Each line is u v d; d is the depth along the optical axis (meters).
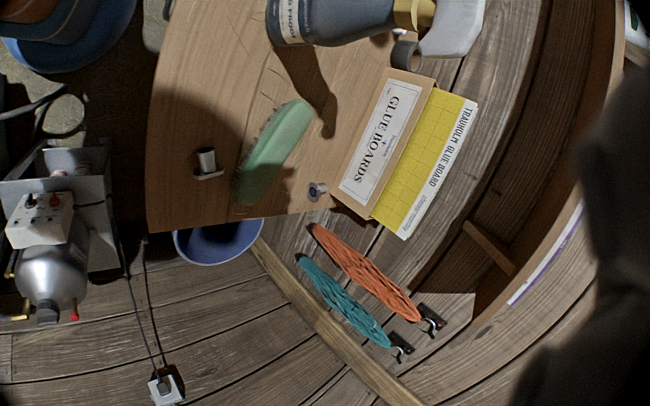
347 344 0.721
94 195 0.450
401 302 0.513
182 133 0.242
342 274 0.747
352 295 0.721
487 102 0.387
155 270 0.785
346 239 0.725
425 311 0.528
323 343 0.802
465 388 0.414
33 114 0.345
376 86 0.450
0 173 0.212
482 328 0.411
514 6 0.262
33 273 0.204
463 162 0.452
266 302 0.903
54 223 0.271
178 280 0.801
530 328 0.316
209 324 0.694
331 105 0.395
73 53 0.315
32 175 0.427
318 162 0.464
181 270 0.854
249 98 0.280
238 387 0.523
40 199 0.281
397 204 0.446
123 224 0.894
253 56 0.246
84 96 0.504
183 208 0.300
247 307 0.840
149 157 0.225
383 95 0.439
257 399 0.507
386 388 0.596
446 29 0.102
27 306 0.173
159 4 0.512
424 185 0.404
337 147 0.480
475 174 0.433
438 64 0.455
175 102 0.214
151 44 0.600
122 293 0.604
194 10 0.161
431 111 0.383
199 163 0.262
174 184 0.270
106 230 0.523
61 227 0.288
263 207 0.425
